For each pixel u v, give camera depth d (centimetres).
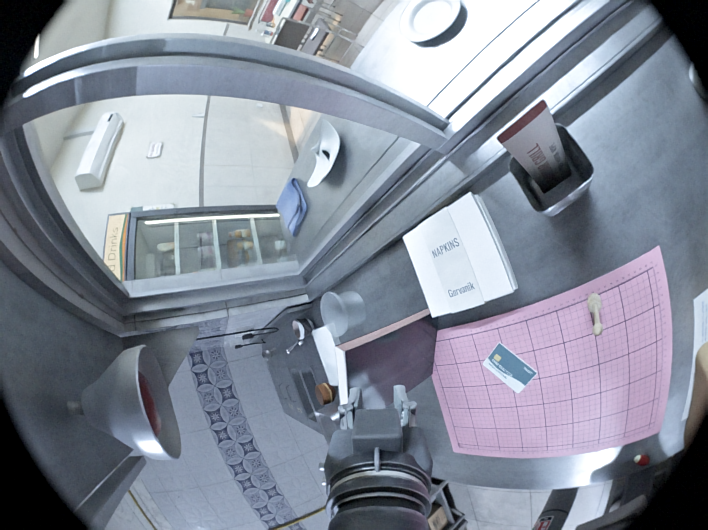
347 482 9.1
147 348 24.4
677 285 8.4
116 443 17.5
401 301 48.3
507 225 29.9
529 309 27.5
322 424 65.6
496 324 31.8
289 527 94.6
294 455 135.9
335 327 71.0
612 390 15.0
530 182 26.0
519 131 13.2
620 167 15.0
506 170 28.8
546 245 25.4
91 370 20.7
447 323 39.6
